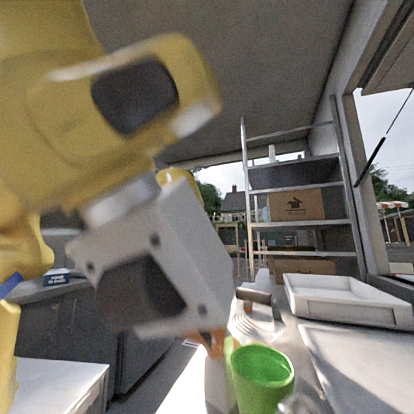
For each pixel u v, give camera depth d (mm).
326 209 1406
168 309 93
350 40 837
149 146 95
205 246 120
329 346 396
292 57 1024
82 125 69
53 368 554
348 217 1023
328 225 1025
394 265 4118
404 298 606
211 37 919
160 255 98
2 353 417
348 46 860
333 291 814
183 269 99
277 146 1919
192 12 818
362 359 353
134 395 1327
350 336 436
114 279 97
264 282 1158
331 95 1064
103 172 88
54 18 75
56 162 73
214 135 1782
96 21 848
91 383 494
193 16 832
